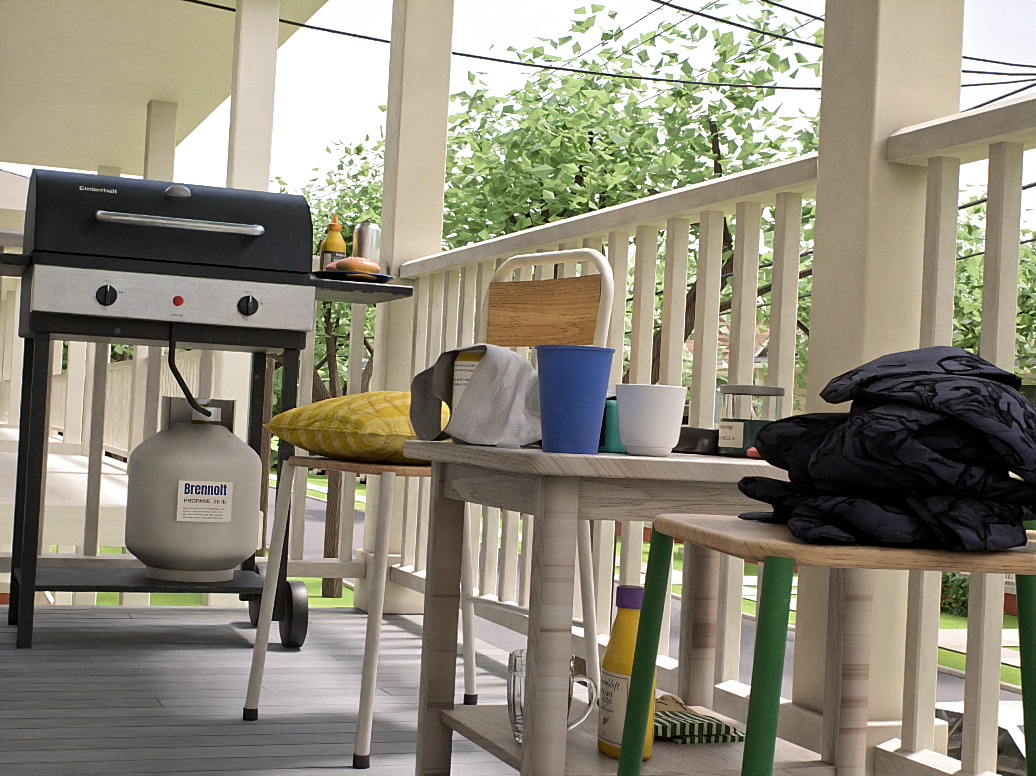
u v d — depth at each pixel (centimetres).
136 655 333.1
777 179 237.9
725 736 200.3
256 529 364.7
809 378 221.3
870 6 212.1
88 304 332.4
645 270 288.9
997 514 117.6
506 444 188.3
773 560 112.0
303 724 268.6
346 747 251.9
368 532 431.8
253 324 344.7
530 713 176.7
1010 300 192.7
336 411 253.5
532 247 335.5
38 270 328.9
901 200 211.6
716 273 265.6
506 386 197.6
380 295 366.6
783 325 241.1
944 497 116.6
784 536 120.8
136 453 357.5
